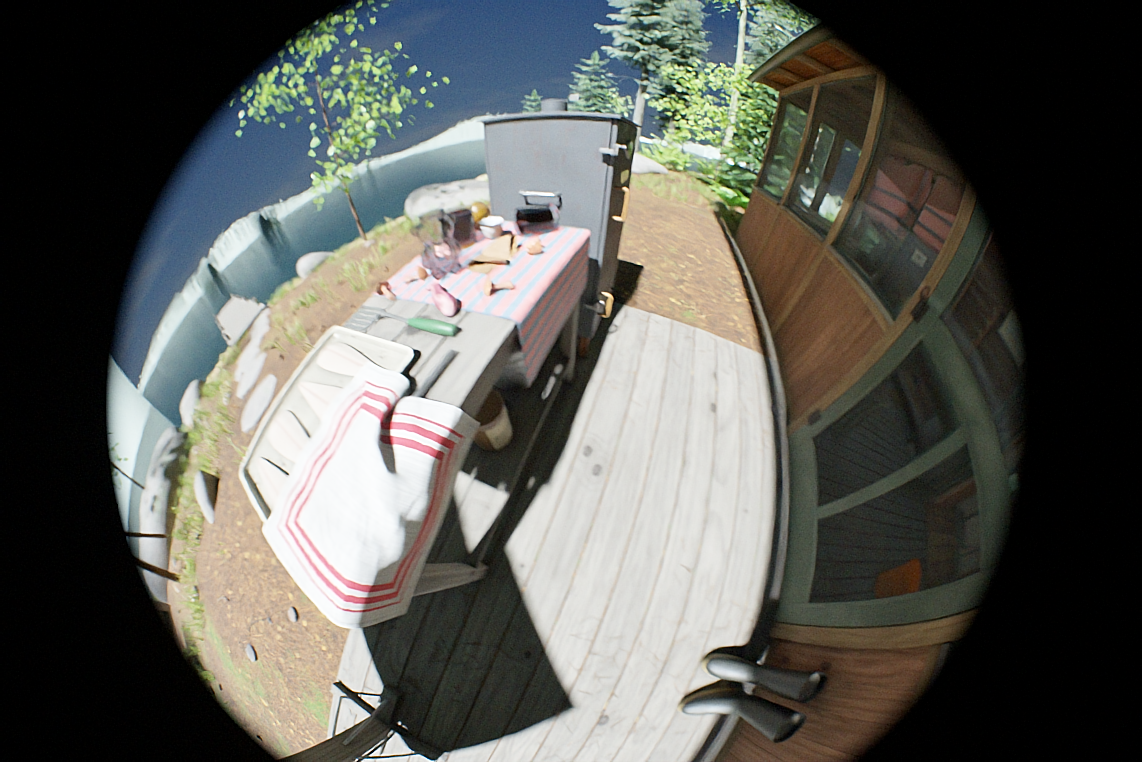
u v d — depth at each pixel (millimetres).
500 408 711
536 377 983
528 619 672
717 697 415
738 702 354
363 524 223
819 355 922
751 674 417
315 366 362
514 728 411
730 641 589
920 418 884
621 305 1493
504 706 469
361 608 182
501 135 500
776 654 477
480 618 659
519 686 525
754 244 1881
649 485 938
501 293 460
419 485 277
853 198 488
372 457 241
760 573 727
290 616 441
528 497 903
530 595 719
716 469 971
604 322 1400
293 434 272
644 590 732
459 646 591
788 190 1133
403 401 305
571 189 624
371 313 438
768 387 1220
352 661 446
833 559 695
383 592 224
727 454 1007
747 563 756
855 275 608
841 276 730
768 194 1515
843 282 719
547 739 388
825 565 689
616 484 939
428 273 511
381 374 341
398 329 410
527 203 699
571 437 1035
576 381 1179
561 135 479
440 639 595
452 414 323
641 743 360
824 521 808
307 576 165
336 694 291
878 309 500
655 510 887
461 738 345
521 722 432
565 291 612
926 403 900
